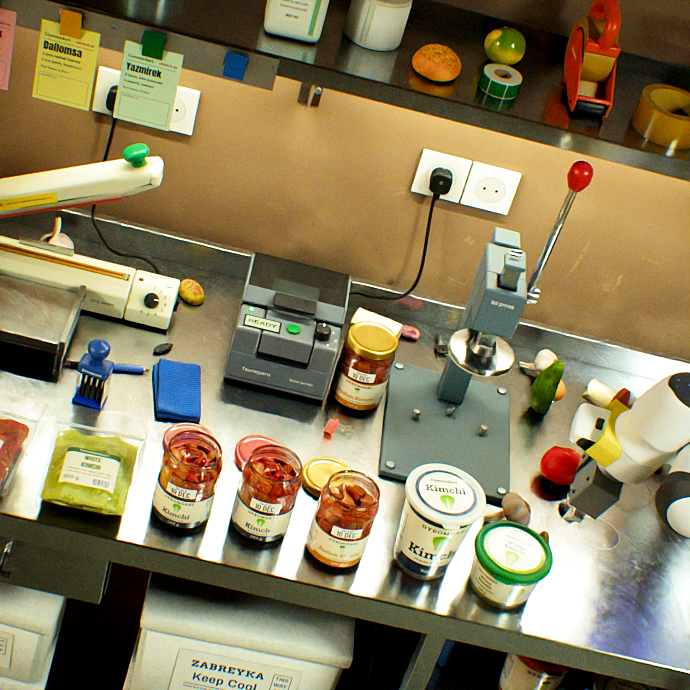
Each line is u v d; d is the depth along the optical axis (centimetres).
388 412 254.5
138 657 251.0
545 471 249.5
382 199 267.9
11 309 247.6
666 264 271.2
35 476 226.0
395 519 237.1
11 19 224.8
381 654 304.9
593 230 268.3
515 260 230.7
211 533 225.6
